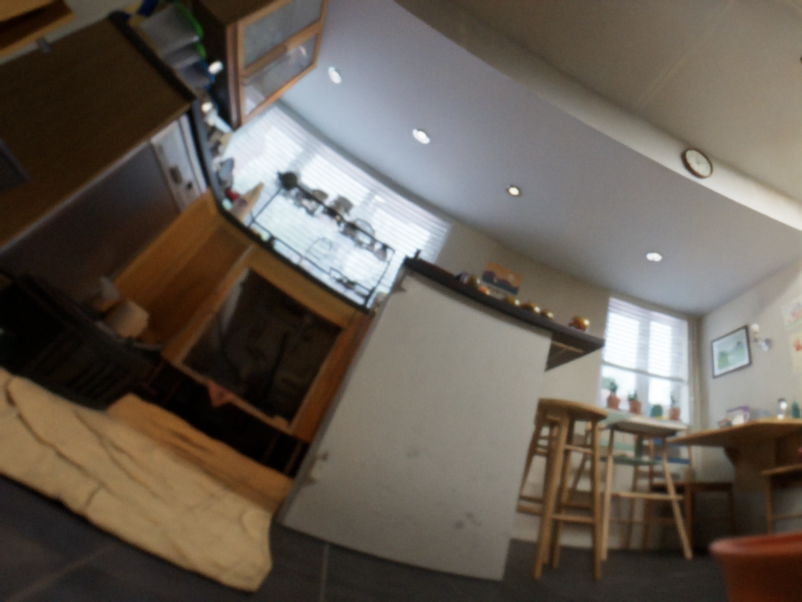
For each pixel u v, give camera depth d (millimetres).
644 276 2899
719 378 2519
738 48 2373
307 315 1282
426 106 2227
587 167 2370
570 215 2581
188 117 891
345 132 2385
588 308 2764
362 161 2503
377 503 451
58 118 447
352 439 550
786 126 2614
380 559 342
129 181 608
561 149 2314
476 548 472
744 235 2635
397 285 1011
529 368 1048
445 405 788
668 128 2634
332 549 298
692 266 2818
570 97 2316
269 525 269
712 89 2496
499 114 2221
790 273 2759
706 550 1183
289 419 959
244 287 1112
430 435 685
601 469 1676
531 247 2787
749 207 2500
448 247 2486
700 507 1578
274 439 704
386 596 219
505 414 865
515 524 1104
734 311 2944
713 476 1814
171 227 837
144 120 683
